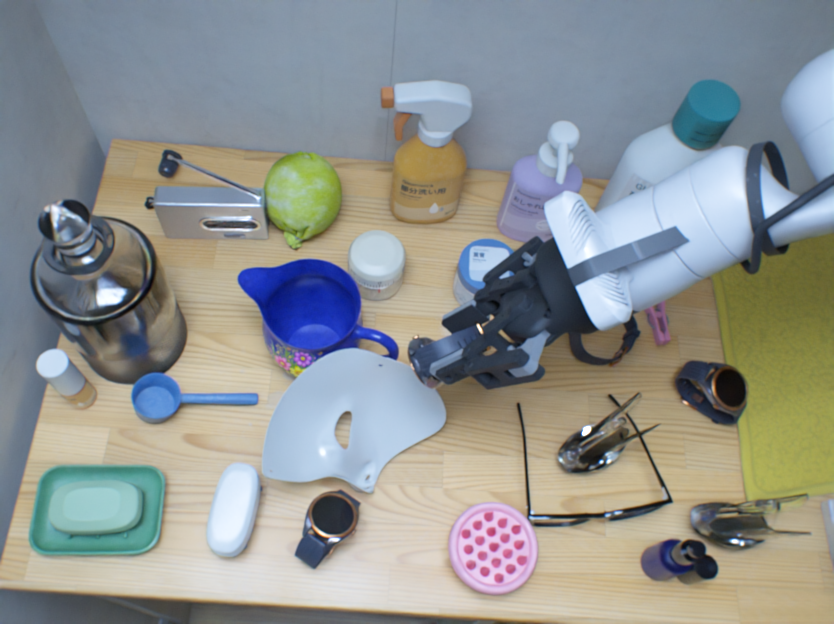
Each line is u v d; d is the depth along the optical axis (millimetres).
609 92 838
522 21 756
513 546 737
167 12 770
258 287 757
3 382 765
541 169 814
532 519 749
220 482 739
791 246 944
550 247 553
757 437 836
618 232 511
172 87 869
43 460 784
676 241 485
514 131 905
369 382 775
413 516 784
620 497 806
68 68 850
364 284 848
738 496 814
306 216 852
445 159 826
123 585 740
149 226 905
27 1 753
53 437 795
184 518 769
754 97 833
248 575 751
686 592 770
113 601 1081
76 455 789
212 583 746
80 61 840
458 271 846
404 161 836
